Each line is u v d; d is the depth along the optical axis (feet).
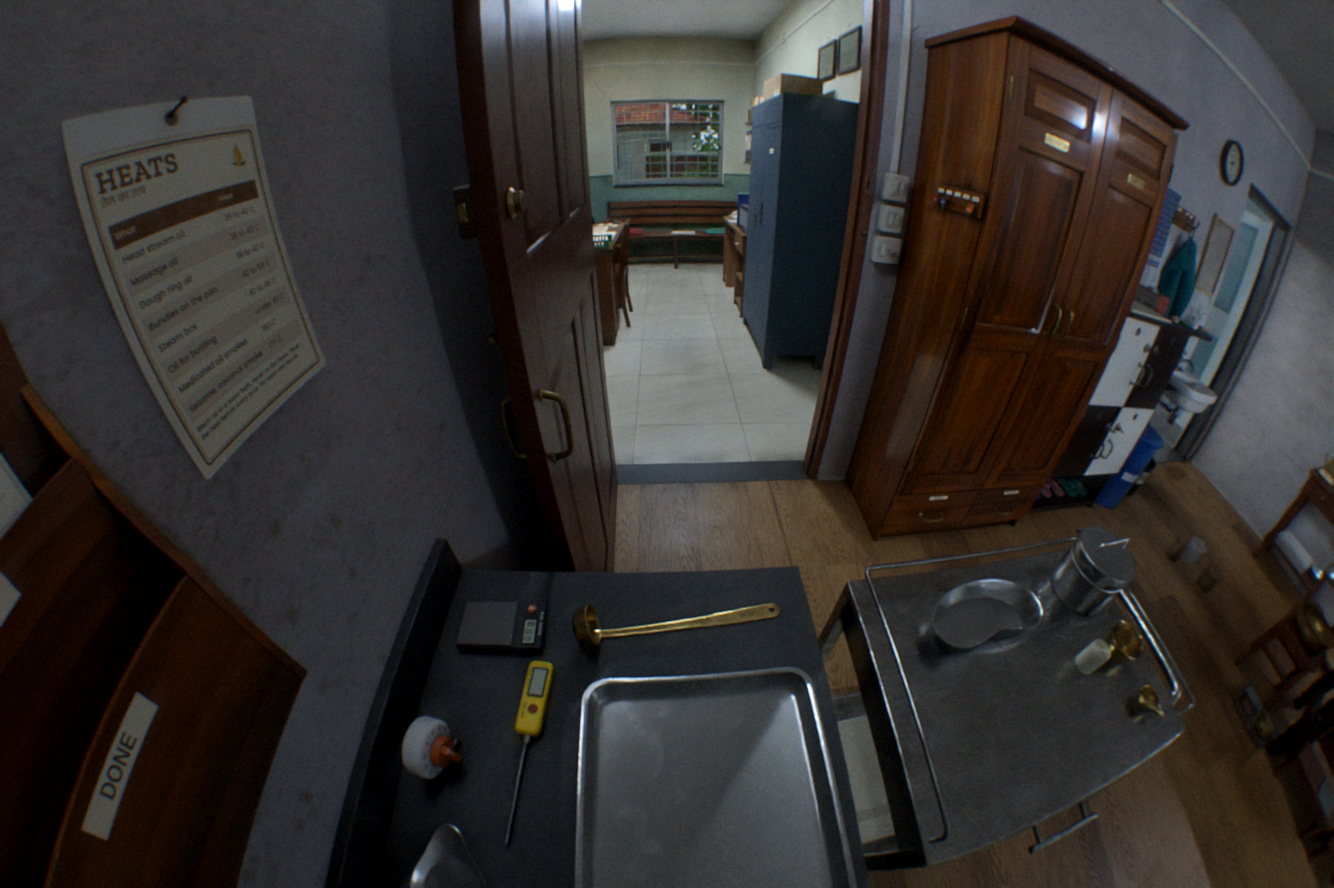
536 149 1.970
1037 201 2.773
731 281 14.739
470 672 1.637
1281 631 2.174
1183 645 3.496
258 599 0.835
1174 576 4.461
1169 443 7.484
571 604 1.941
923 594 1.953
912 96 3.333
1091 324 3.503
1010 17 1.757
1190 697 1.037
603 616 1.894
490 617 1.794
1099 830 2.200
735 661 1.713
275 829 0.637
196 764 0.376
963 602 1.881
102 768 0.191
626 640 1.799
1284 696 2.012
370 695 1.258
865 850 2.217
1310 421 3.144
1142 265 2.955
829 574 5.325
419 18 1.215
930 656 1.682
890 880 2.484
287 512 0.991
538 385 2.152
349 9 0.804
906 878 2.467
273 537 0.924
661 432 7.819
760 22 10.031
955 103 2.879
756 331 10.143
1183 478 6.422
